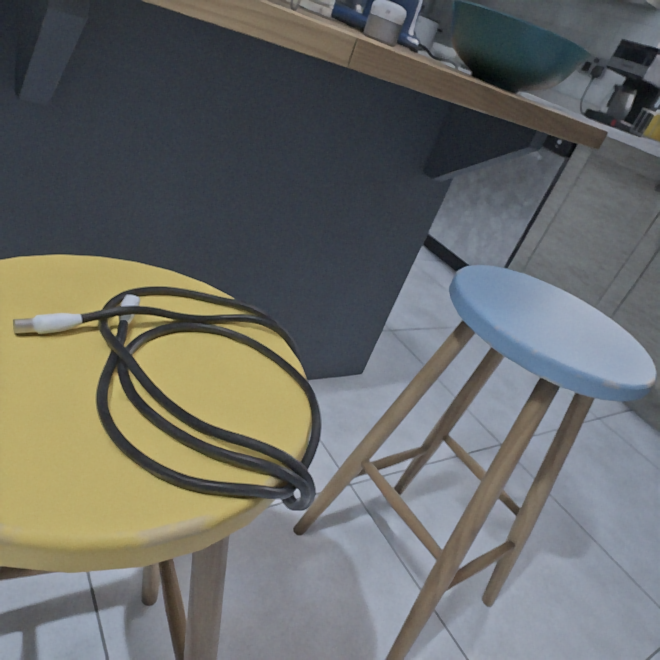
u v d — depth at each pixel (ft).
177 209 3.450
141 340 1.409
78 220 3.169
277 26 2.084
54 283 1.529
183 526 1.026
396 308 7.280
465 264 9.209
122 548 0.964
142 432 1.177
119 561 0.979
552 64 3.194
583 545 4.543
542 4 9.807
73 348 1.329
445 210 9.186
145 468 1.083
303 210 3.967
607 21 8.874
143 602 2.940
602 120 7.757
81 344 1.351
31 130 2.774
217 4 1.932
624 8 8.653
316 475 4.192
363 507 4.076
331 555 3.620
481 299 2.565
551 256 7.716
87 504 0.989
